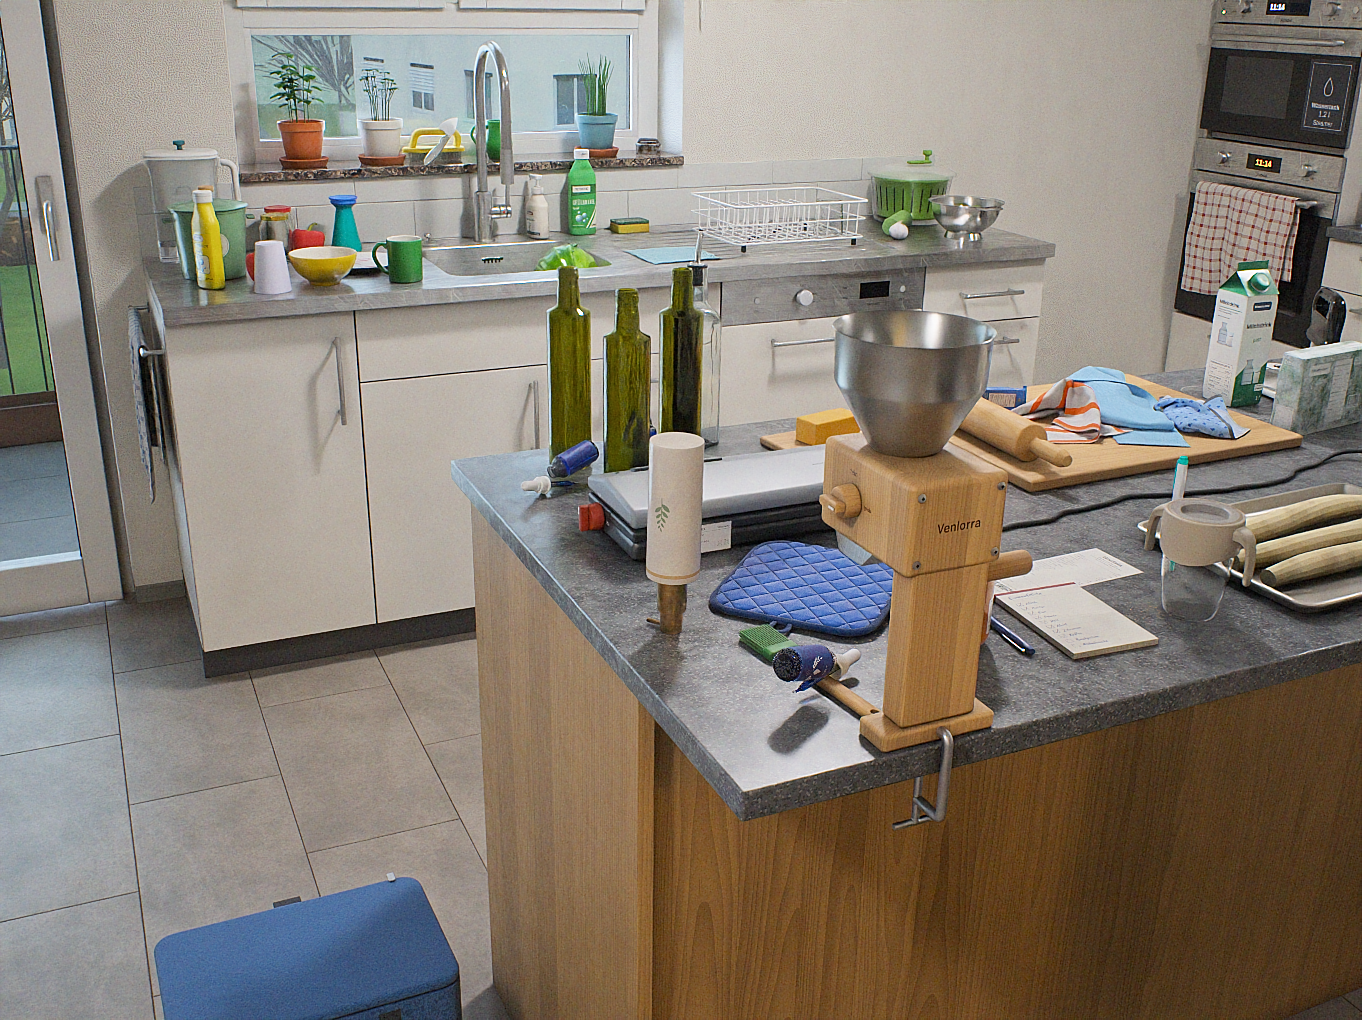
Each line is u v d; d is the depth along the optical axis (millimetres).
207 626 3052
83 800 2681
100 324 3281
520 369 3161
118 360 3327
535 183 3613
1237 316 2165
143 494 3462
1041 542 1645
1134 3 4232
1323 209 4076
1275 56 4158
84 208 3179
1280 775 1924
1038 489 1810
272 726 2967
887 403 1113
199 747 2879
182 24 3135
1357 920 2147
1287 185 4189
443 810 2676
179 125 3206
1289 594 1508
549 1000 1884
